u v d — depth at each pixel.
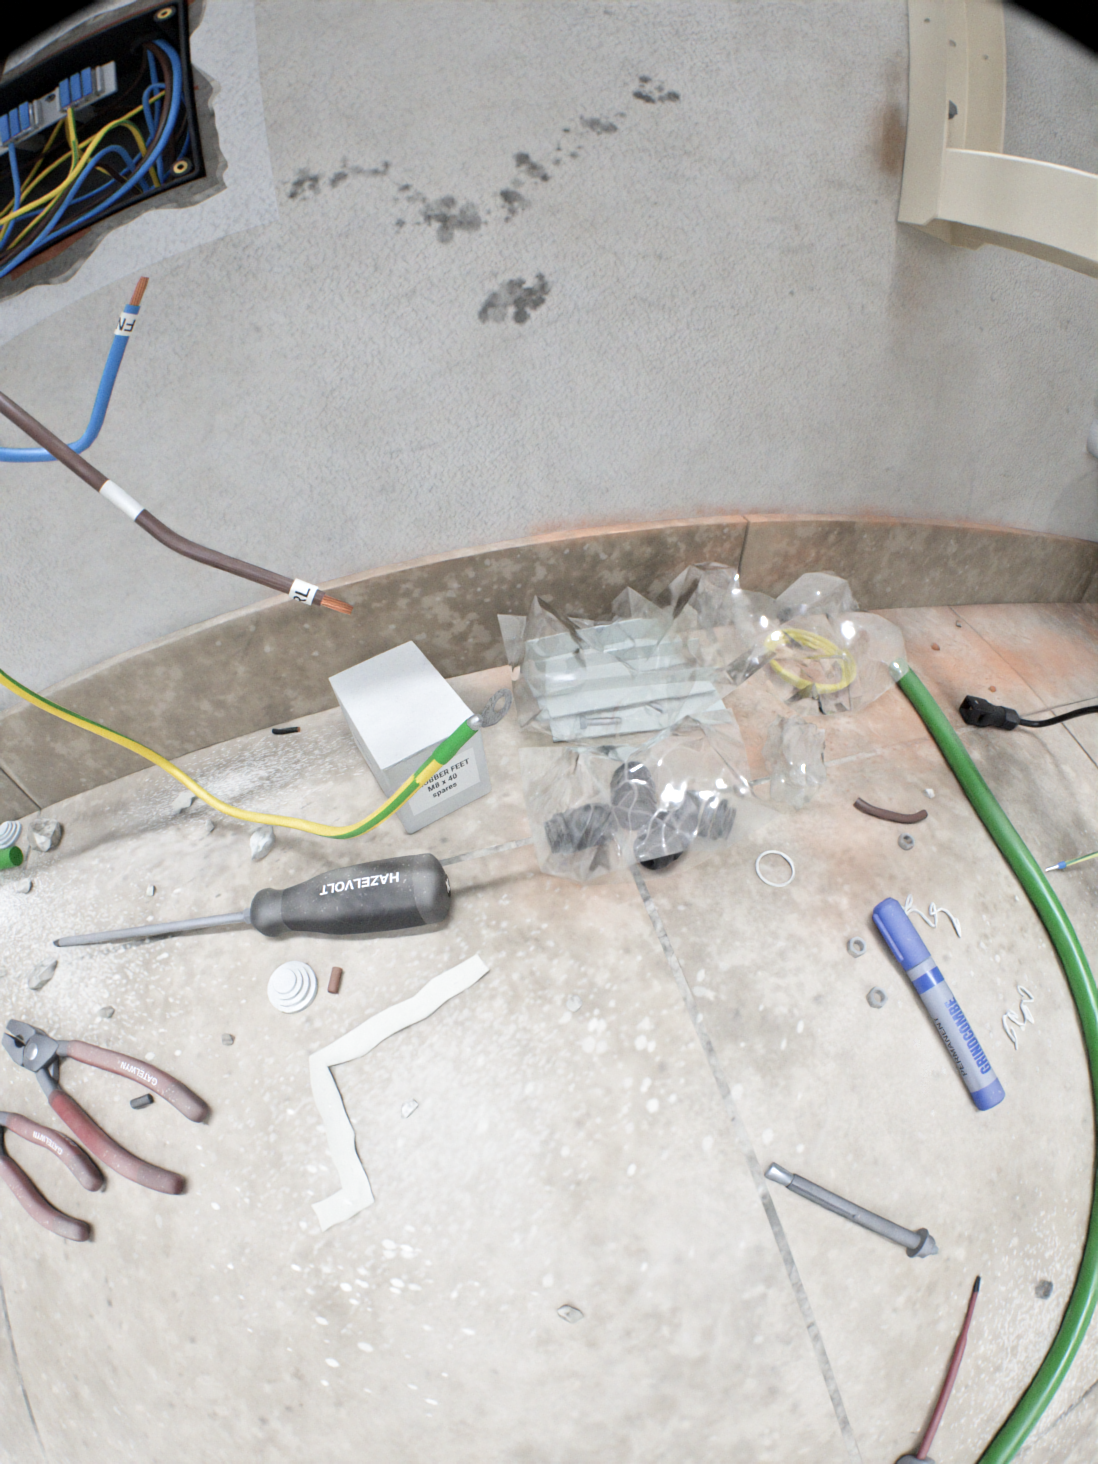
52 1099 0.215
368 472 0.266
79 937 0.279
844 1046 0.246
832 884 0.297
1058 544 0.412
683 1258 0.198
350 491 0.272
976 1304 0.163
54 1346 0.143
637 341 0.235
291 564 0.297
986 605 0.474
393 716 0.293
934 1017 0.241
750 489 0.336
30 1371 0.128
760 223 0.173
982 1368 0.141
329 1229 0.206
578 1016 0.263
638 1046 0.252
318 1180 0.219
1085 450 0.315
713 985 0.268
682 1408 0.158
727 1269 0.194
